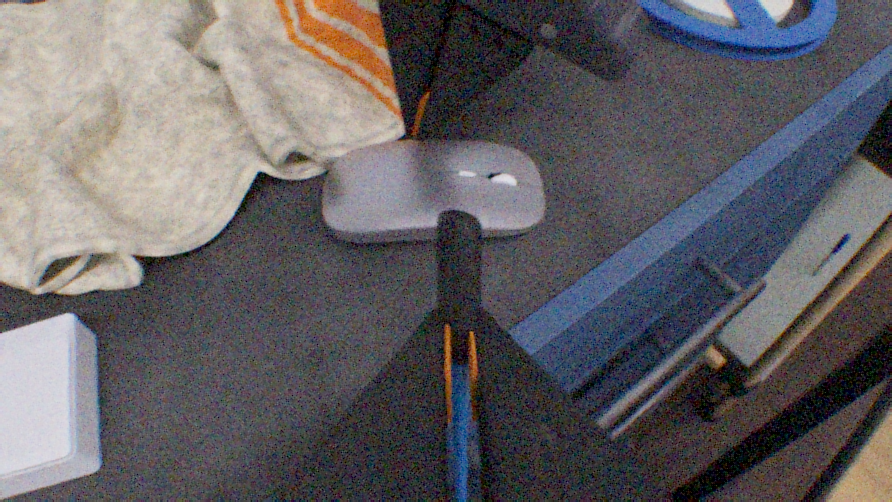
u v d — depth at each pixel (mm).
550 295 277
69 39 389
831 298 768
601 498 92
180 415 246
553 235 297
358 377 256
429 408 118
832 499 259
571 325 293
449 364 136
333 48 380
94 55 353
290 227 303
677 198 309
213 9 371
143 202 304
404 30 239
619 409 325
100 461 232
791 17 407
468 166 295
